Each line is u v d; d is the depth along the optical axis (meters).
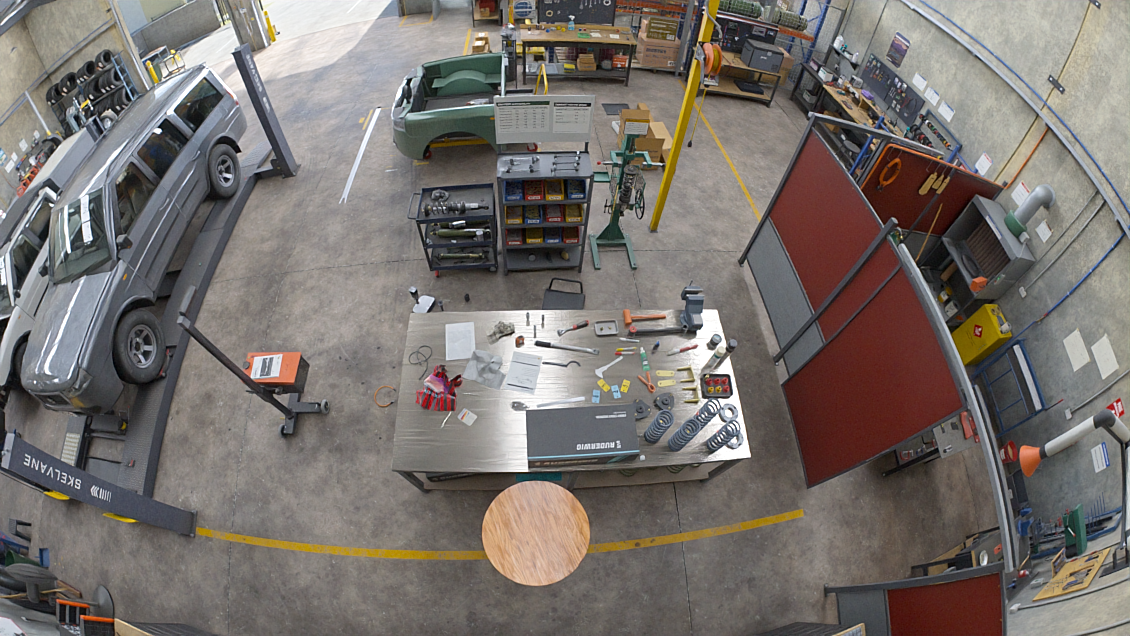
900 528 3.076
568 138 3.387
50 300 2.643
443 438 2.719
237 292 4.343
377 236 4.731
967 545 2.681
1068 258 2.210
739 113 6.430
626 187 3.754
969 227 3.720
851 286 2.778
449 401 2.809
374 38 8.118
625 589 2.992
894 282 2.250
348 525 3.177
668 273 4.511
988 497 3.092
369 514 3.236
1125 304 1.337
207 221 4.756
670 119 6.122
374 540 3.132
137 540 2.825
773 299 3.983
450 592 2.960
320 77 7.130
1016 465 3.093
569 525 2.550
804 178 3.203
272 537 3.061
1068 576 1.177
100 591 2.405
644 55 6.706
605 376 2.956
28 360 2.318
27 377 2.255
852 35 5.229
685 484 3.412
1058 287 2.437
